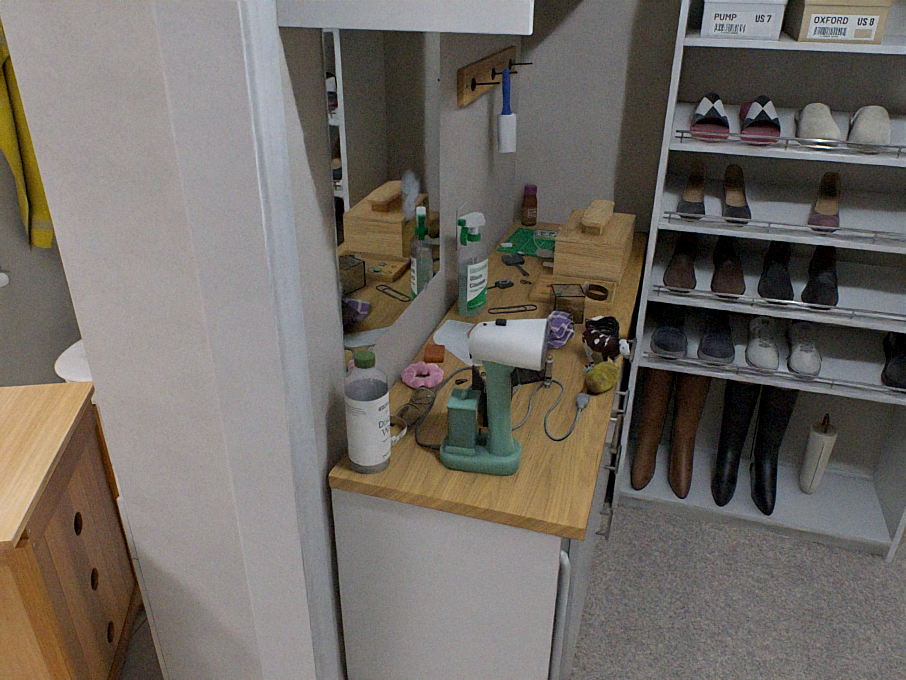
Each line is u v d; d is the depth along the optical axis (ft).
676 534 8.243
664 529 8.314
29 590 4.866
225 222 3.387
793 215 7.015
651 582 7.608
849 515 8.147
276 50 3.127
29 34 3.634
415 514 4.281
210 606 5.310
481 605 4.453
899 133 6.609
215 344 3.738
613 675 6.619
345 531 4.520
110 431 4.782
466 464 4.320
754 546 8.081
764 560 7.894
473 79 5.974
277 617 4.594
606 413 4.924
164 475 4.816
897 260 7.567
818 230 6.679
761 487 8.232
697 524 8.391
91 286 4.263
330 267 4.071
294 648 4.685
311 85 3.569
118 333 4.366
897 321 6.842
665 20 7.227
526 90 7.921
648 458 8.589
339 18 3.108
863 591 7.511
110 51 3.541
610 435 7.286
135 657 6.754
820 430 8.140
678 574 7.709
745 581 7.626
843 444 8.635
